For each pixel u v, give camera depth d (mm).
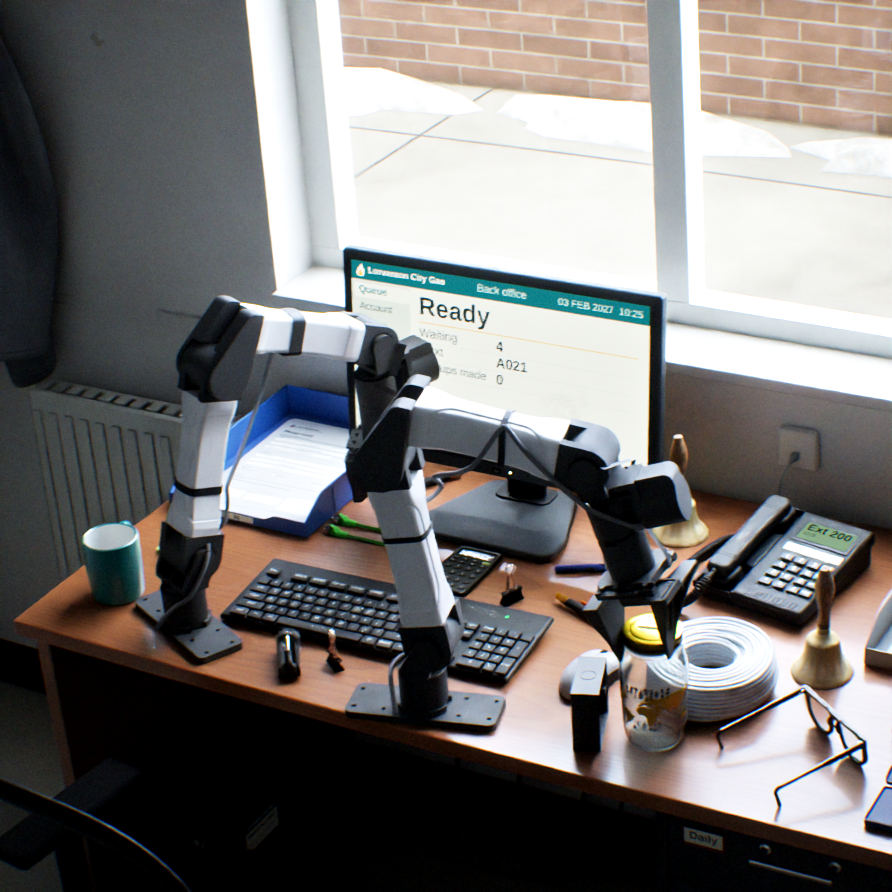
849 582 3024
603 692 2761
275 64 3441
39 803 2269
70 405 3796
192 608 3008
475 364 3151
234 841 3370
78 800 2879
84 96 3590
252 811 3402
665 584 2617
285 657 2910
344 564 3178
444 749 2776
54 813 2262
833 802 2588
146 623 3069
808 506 3229
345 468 3139
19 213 3685
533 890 3665
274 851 3483
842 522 3181
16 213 3683
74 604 3129
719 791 2628
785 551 3032
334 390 3595
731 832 2722
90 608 3116
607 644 2939
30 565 4174
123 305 3751
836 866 2656
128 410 3731
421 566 2701
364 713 2816
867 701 2771
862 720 2734
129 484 3807
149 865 2249
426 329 3174
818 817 2565
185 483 2956
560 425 2595
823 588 2766
